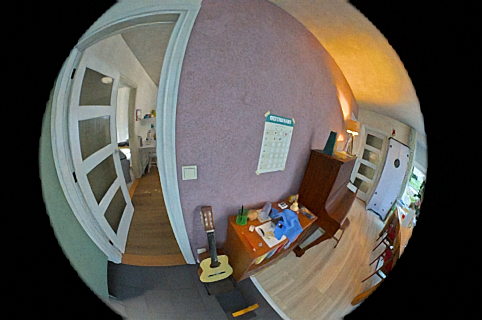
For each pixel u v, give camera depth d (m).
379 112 1.329
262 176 0.886
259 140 0.760
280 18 0.454
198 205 0.730
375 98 0.995
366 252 0.597
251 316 0.324
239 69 0.544
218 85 0.537
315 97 0.887
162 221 1.446
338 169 0.759
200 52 0.429
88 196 0.447
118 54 0.625
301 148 1.003
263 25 0.459
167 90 0.435
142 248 0.909
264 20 0.439
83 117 0.379
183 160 0.595
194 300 0.511
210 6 0.287
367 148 2.005
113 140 0.997
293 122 0.844
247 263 0.607
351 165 1.185
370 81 0.710
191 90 0.493
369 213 1.464
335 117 1.216
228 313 0.363
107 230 0.586
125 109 3.092
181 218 0.683
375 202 1.391
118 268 0.458
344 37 0.359
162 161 0.547
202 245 0.900
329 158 0.833
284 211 0.936
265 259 0.809
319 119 1.016
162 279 0.639
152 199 1.834
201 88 0.509
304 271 0.826
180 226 0.708
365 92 1.114
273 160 0.878
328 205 0.904
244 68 0.552
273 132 0.787
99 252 0.346
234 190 0.813
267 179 0.924
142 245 0.949
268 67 0.604
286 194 1.154
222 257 0.751
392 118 0.927
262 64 0.581
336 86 1.049
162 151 0.522
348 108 1.471
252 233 0.715
